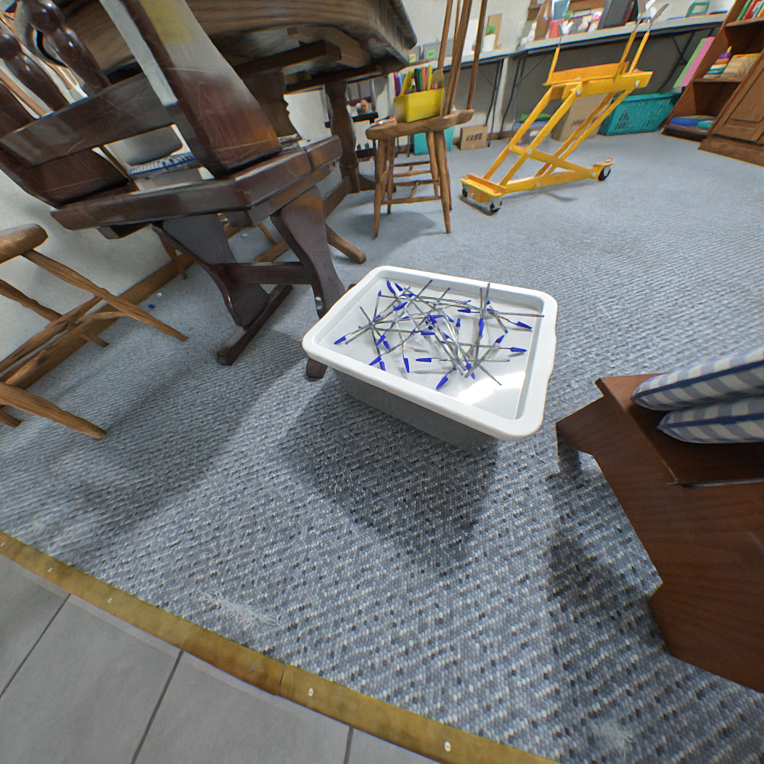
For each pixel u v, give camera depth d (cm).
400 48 93.9
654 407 26.9
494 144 267.3
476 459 45.8
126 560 42.3
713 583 22.8
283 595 36.4
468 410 29.0
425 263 100.3
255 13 39.9
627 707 25.1
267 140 33.0
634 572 32.3
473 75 82.3
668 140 189.4
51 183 36.9
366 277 54.5
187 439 58.2
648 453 27.7
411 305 49.5
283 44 80.5
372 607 34.2
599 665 27.5
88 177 41.0
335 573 37.4
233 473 50.8
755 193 105.2
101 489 52.4
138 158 87.2
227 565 40.0
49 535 47.0
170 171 51.5
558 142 232.4
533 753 24.2
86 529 46.9
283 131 83.2
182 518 46.0
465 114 90.7
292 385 65.2
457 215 132.3
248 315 79.2
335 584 36.5
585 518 37.3
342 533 40.9
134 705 30.4
